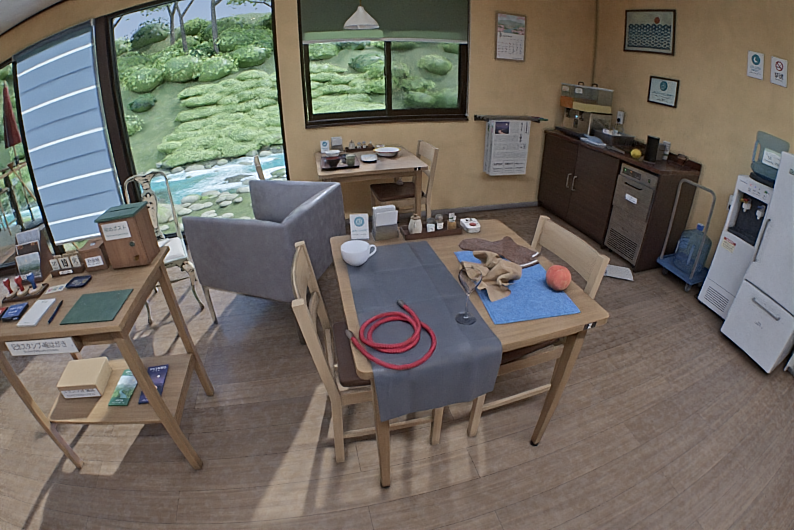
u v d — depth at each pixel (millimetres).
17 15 1467
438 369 869
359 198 3345
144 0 2060
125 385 1248
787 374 1364
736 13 1453
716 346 1726
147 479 1166
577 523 1027
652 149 2273
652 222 2337
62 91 2162
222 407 1555
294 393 1655
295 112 2844
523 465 1281
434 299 1083
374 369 841
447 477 1264
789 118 1331
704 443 1187
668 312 2076
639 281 2433
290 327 2099
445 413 1545
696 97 2120
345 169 2459
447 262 1290
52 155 2374
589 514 1048
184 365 1391
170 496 1120
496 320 990
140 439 1336
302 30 2538
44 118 2198
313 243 1882
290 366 1816
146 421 1117
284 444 1399
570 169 3148
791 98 1261
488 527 1068
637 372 1653
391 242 1439
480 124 3261
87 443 1252
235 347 1934
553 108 3335
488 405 1356
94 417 1086
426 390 892
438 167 3377
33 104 2095
